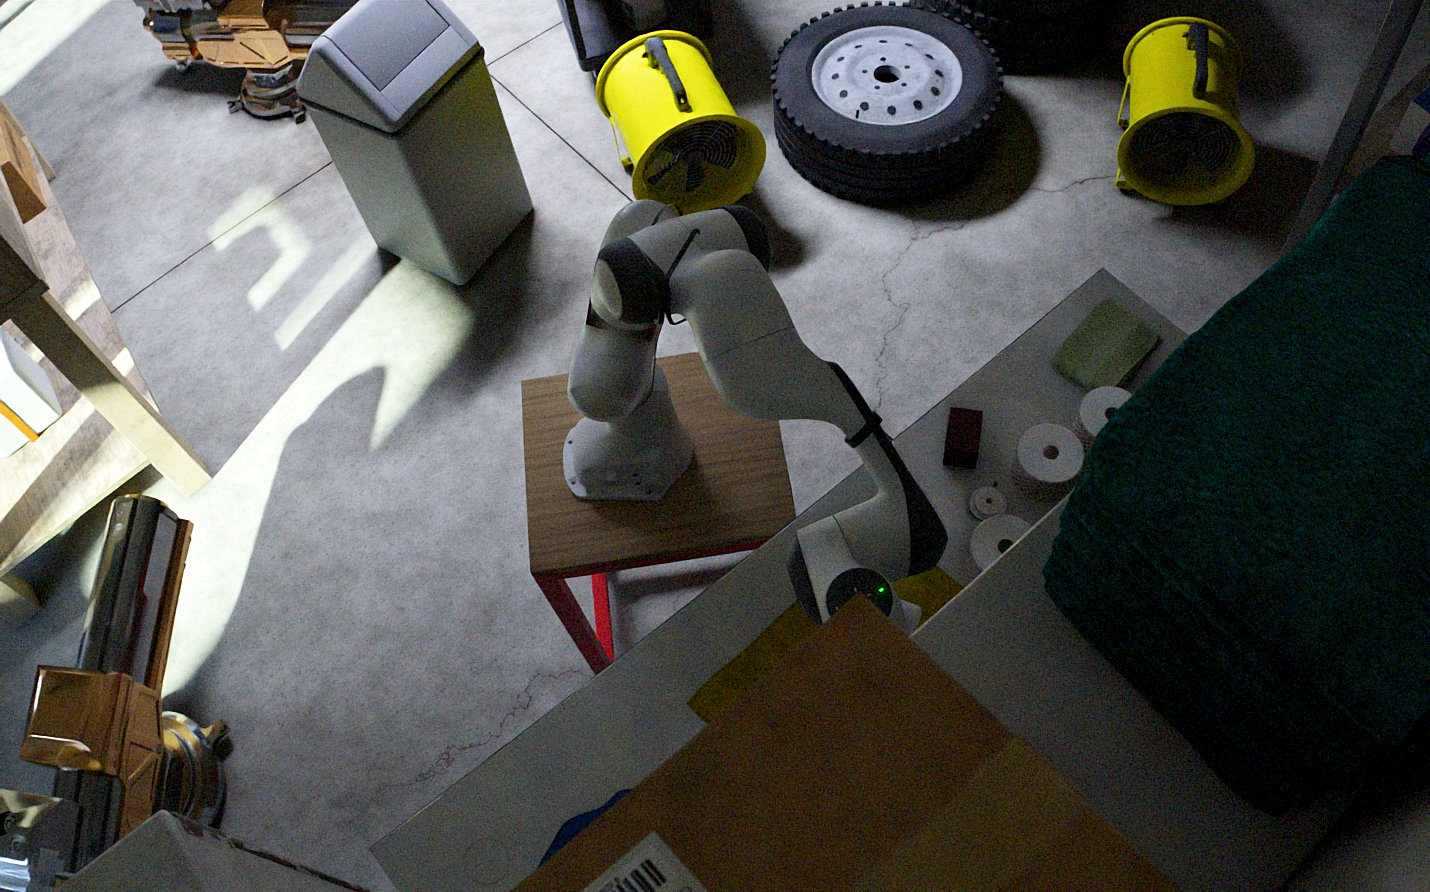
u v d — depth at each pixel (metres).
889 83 3.079
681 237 1.268
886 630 0.547
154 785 2.224
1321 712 0.533
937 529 1.204
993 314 2.887
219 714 2.486
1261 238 2.947
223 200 3.386
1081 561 0.692
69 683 2.069
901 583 1.591
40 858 1.810
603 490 1.865
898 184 3.025
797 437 2.747
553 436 1.937
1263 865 0.642
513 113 3.445
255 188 3.397
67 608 2.665
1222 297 2.855
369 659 2.535
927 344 2.855
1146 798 0.675
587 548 1.820
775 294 1.218
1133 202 3.047
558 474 1.896
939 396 2.772
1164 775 0.681
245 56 3.450
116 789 2.097
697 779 0.517
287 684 2.516
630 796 0.515
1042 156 3.163
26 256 2.058
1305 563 0.542
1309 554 0.544
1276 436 0.579
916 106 3.027
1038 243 2.996
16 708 2.524
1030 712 0.713
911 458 1.698
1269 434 0.580
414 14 2.558
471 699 2.466
